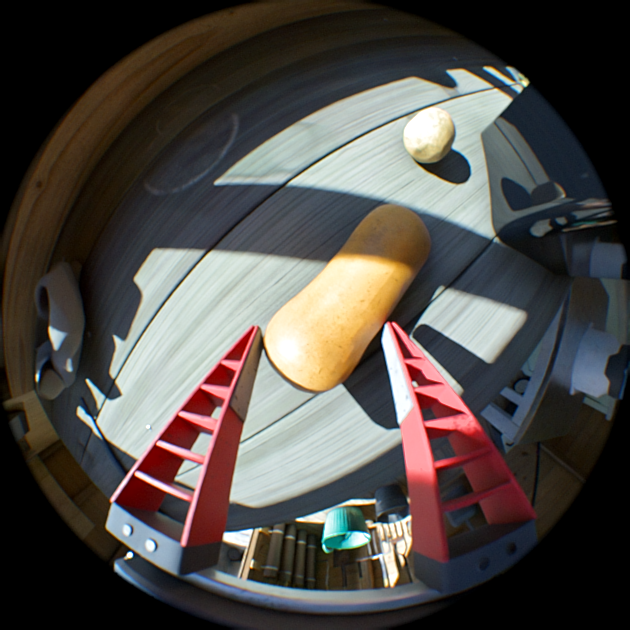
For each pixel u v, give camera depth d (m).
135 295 0.156
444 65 0.099
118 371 0.170
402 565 0.733
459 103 0.112
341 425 0.163
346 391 0.159
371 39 0.098
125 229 0.147
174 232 0.147
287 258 0.147
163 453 0.060
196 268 0.150
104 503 0.468
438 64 0.100
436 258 0.142
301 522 1.317
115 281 0.155
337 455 0.169
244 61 0.113
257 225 0.144
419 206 0.137
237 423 0.080
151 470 0.053
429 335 0.150
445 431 0.067
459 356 0.152
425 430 0.058
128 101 0.094
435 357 0.152
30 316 0.154
